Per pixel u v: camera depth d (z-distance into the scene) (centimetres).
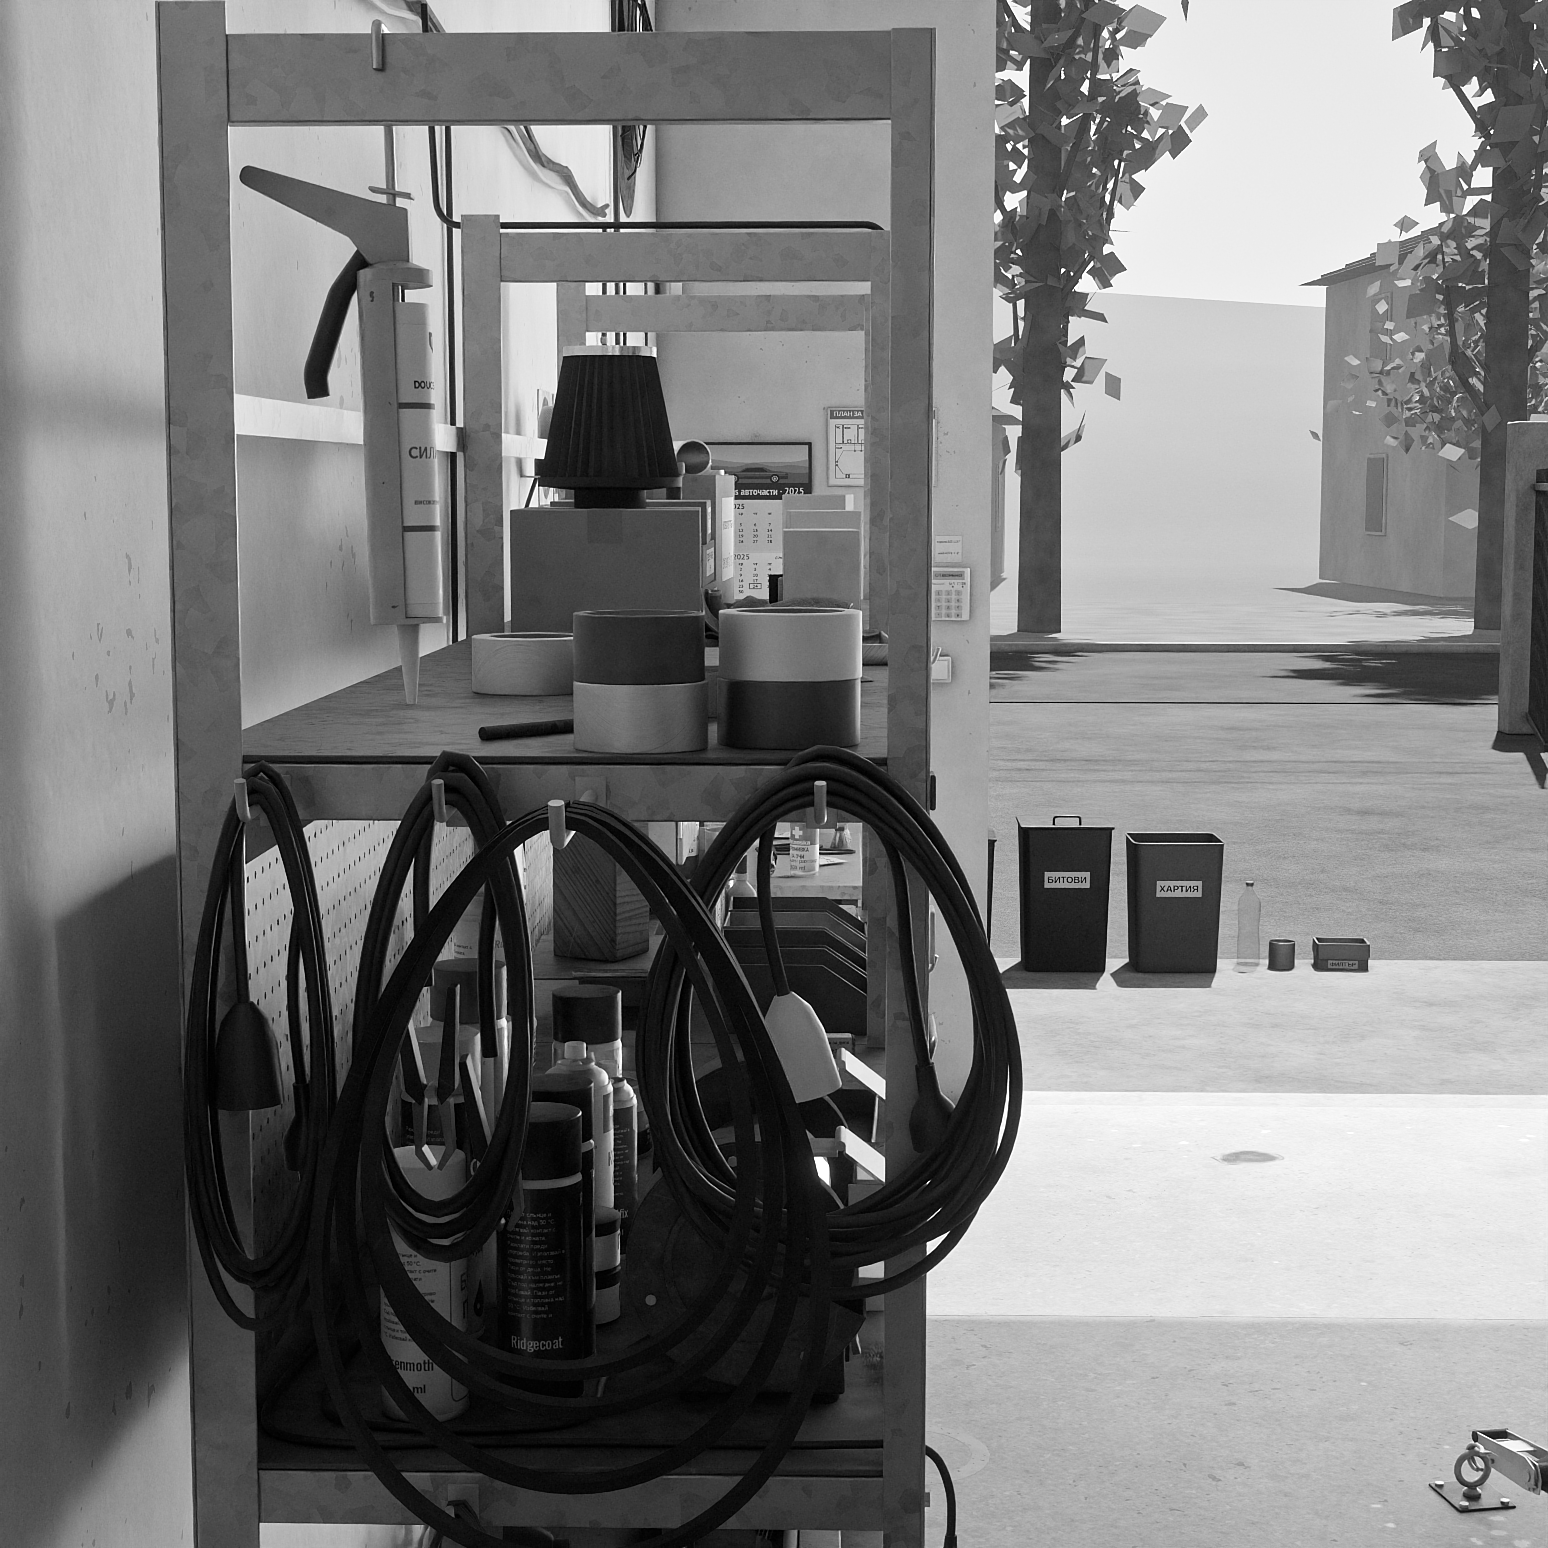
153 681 199.5
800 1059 173.1
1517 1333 563.1
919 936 178.5
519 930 173.5
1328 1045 851.5
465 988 215.3
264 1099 173.9
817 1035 173.7
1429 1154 713.3
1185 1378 534.6
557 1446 187.3
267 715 239.0
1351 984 955.2
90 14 182.2
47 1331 173.6
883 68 172.4
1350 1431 504.8
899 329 173.9
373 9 291.1
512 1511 184.3
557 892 345.9
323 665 264.6
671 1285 186.5
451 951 297.9
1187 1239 632.9
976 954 171.6
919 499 175.1
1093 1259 616.6
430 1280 190.9
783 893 611.5
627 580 271.5
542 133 453.4
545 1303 193.4
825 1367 195.5
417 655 179.1
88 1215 182.9
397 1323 191.6
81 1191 181.2
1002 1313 576.4
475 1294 210.6
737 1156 162.4
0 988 163.6
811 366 728.1
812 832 620.9
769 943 174.0
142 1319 197.1
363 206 176.2
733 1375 187.3
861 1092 285.3
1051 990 943.6
